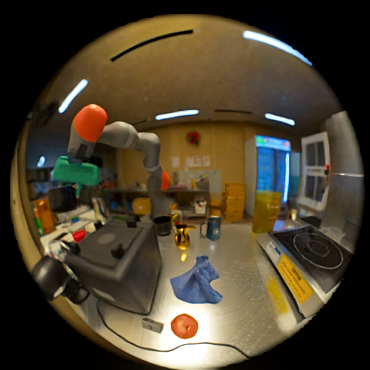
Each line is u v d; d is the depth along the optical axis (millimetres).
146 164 688
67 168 201
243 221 2129
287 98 888
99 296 121
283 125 1902
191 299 198
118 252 143
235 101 1501
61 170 186
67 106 679
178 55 568
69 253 112
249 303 151
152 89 1180
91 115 189
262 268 261
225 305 166
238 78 881
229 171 2875
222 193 2816
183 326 101
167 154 3072
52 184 1931
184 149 2963
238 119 2238
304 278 96
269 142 1763
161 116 2138
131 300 114
